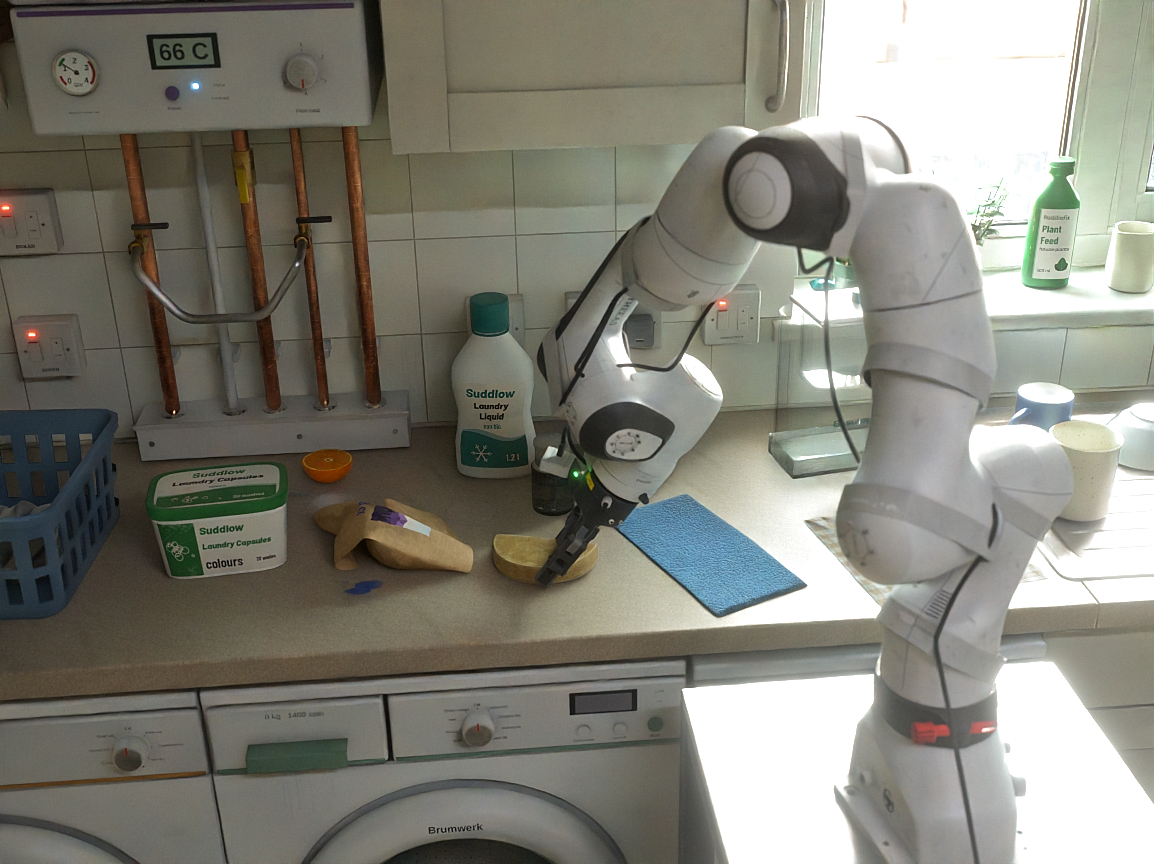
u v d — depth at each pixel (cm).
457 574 172.3
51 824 168.1
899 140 126.7
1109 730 177.7
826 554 175.4
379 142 192.7
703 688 155.1
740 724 149.1
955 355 117.5
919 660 127.4
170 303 184.6
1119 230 220.2
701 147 130.2
